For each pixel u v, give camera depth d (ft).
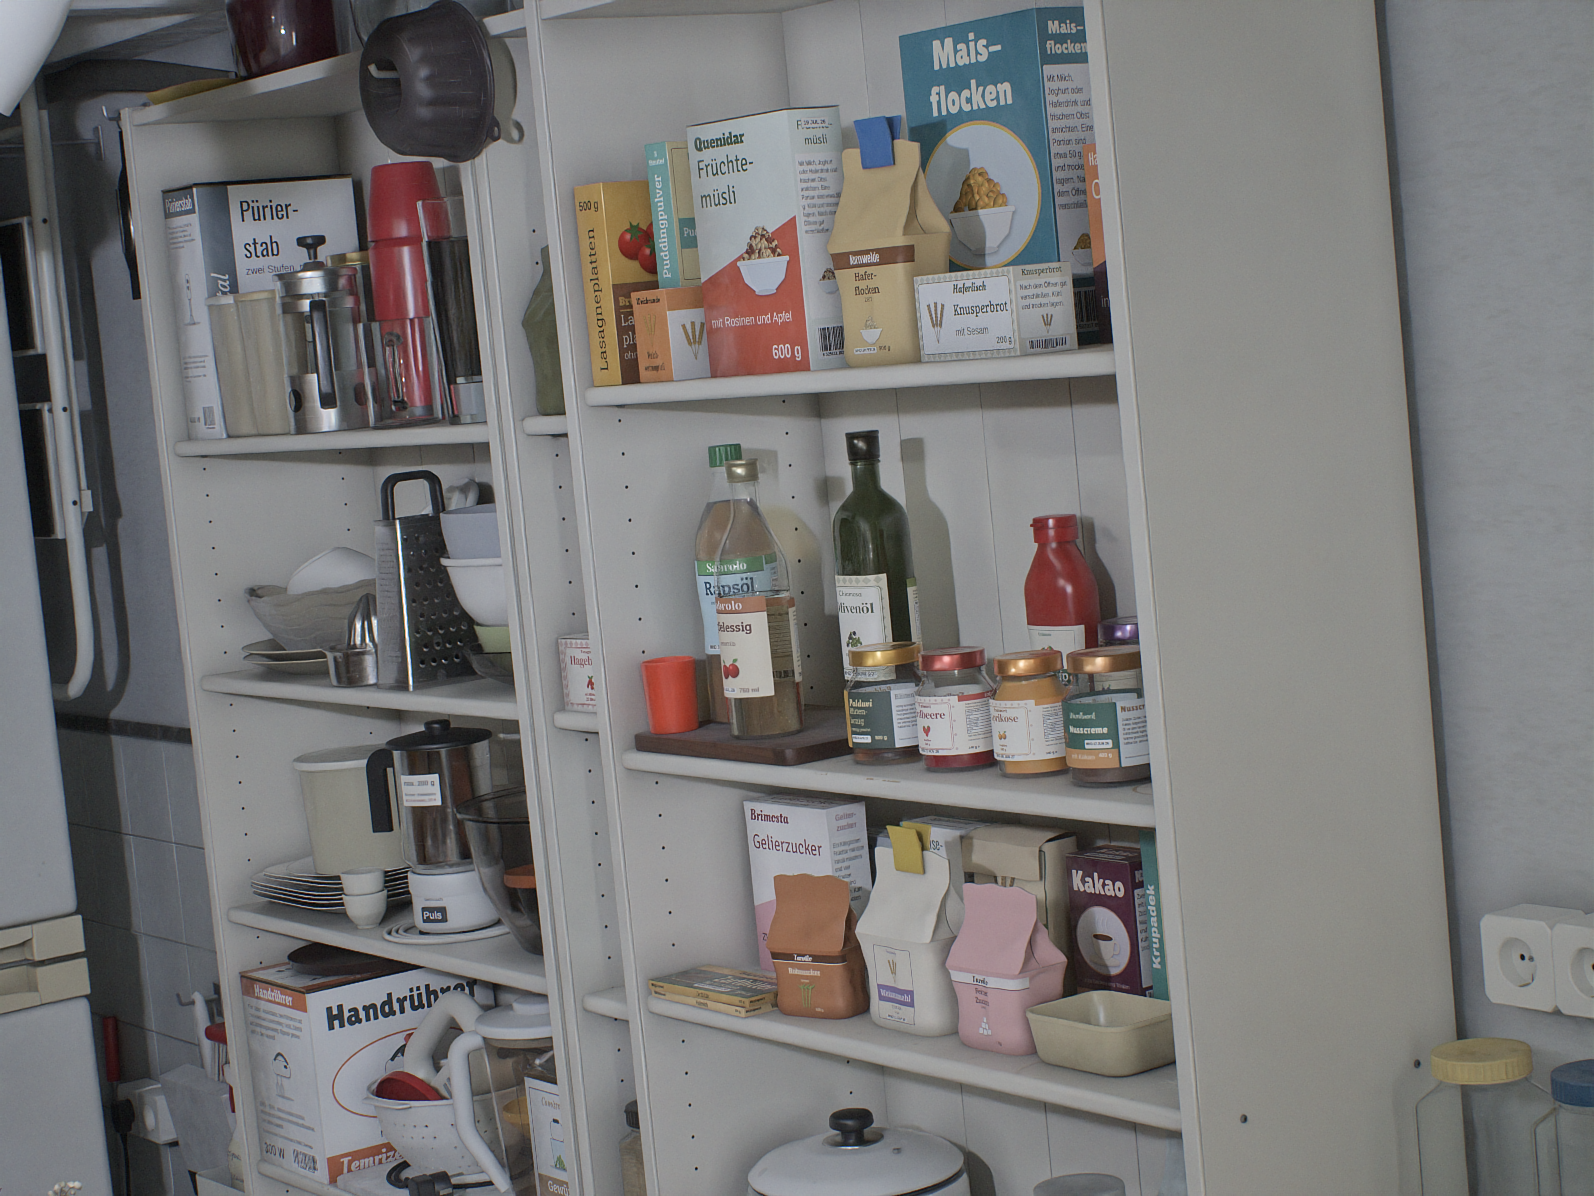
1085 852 9.172
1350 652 8.146
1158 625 7.752
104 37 13.694
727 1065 10.152
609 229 9.625
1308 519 8.048
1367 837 8.194
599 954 10.422
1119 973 9.052
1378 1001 8.229
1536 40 7.834
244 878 12.554
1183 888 7.815
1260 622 7.955
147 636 15.107
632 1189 10.331
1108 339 8.771
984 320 8.354
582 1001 10.386
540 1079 10.903
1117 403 9.139
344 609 11.851
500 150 10.150
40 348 14.318
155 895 15.375
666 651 9.988
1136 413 7.696
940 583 9.922
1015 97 8.869
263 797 12.597
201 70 13.458
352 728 12.827
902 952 9.065
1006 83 8.892
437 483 11.311
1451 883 8.445
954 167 9.124
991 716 8.607
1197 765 7.835
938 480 9.862
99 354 15.130
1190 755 7.821
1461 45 8.033
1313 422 8.053
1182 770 7.806
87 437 15.375
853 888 9.876
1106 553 9.264
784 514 10.249
